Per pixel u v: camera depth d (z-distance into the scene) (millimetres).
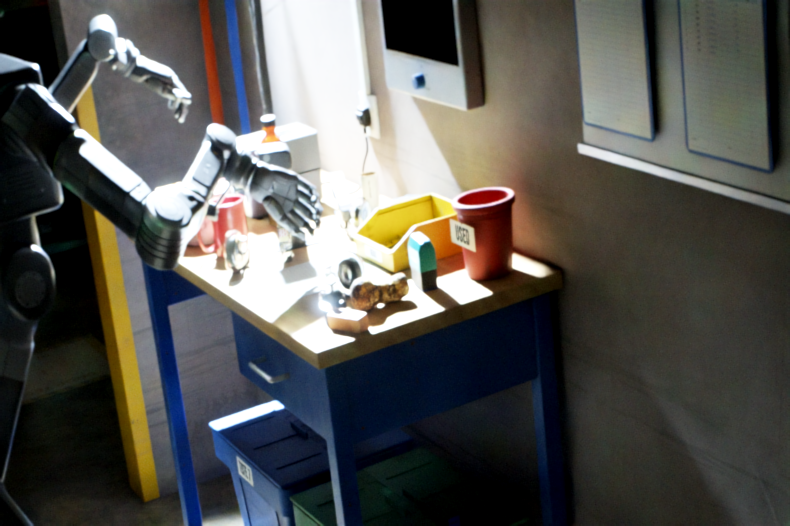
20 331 3345
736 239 2629
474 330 3132
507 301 3118
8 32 7030
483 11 3208
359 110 3793
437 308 3067
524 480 3538
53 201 3243
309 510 3565
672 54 2644
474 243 3122
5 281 3253
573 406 3258
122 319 4854
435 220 3311
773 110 2445
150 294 3970
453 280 3203
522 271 3190
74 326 6749
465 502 3486
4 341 3299
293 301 3233
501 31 3162
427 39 3357
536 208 3203
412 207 3489
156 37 4693
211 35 4569
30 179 3206
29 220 3285
